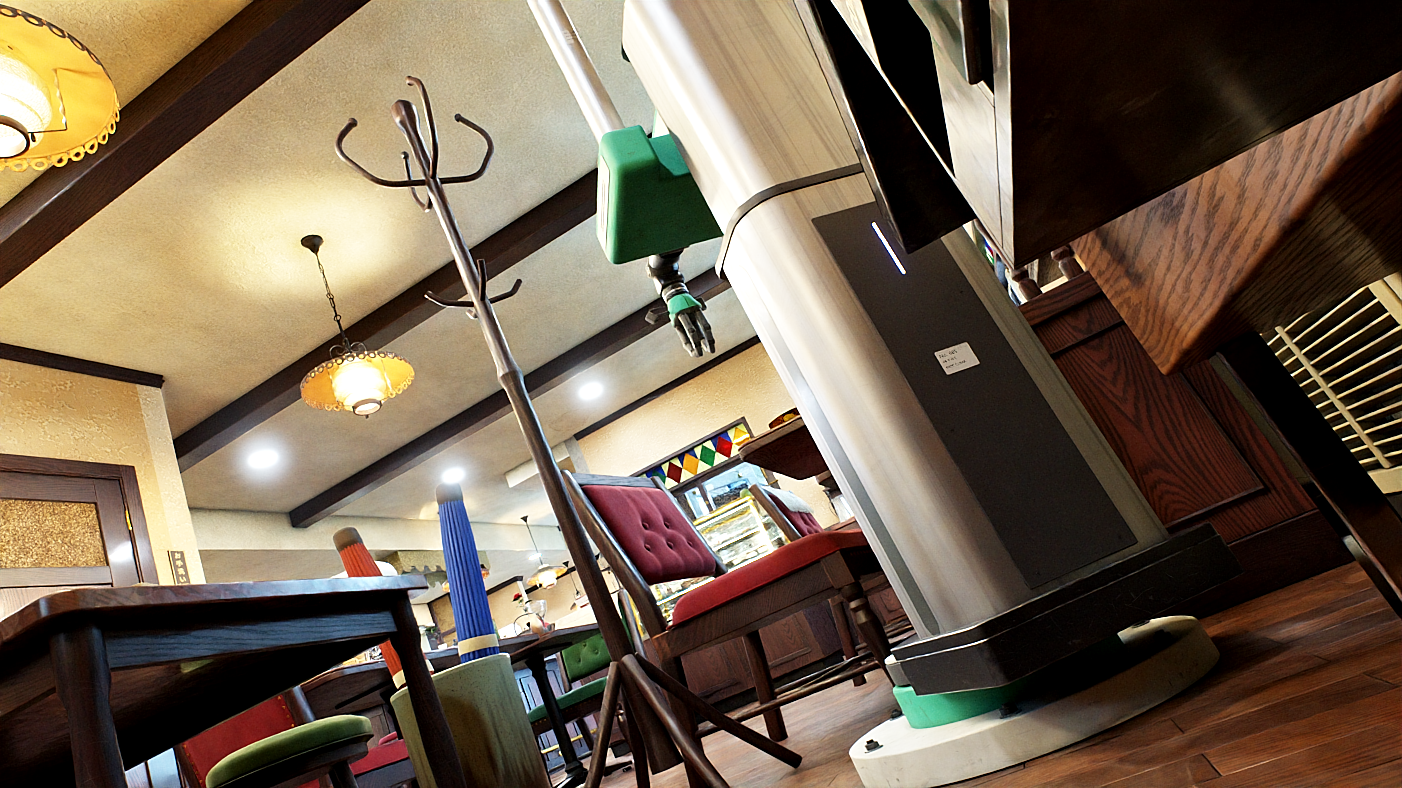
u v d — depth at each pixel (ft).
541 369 18.260
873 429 3.052
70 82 5.689
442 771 4.064
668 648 5.735
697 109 3.700
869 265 3.265
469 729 4.763
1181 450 4.382
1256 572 4.137
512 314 15.687
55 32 5.140
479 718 4.808
